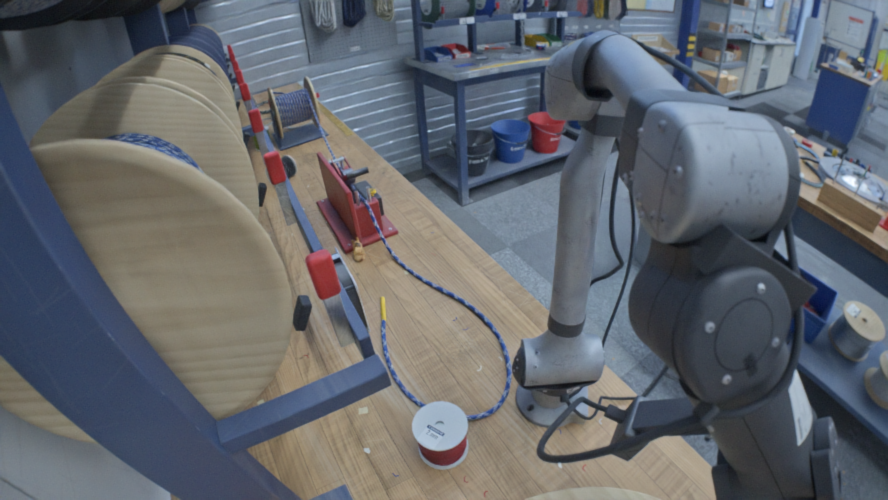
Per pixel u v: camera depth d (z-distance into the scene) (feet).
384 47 8.023
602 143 1.195
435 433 1.564
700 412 0.522
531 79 10.480
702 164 0.453
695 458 1.534
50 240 0.461
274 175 1.618
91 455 1.050
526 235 7.801
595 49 0.882
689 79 14.351
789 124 12.990
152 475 0.801
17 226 0.404
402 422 1.865
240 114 6.111
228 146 1.323
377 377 1.084
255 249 0.904
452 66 7.281
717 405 0.543
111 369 0.611
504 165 9.375
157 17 2.015
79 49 1.957
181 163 0.711
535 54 8.009
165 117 1.138
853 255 3.046
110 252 0.699
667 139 0.502
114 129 1.049
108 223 0.670
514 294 2.521
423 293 2.577
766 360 0.478
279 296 1.004
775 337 0.471
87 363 0.574
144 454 0.755
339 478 1.629
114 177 0.637
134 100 1.046
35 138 0.885
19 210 0.397
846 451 3.438
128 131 1.083
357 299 2.158
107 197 0.645
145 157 0.653
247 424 0.953
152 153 0.659
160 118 1.129
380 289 2.626
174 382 0.800
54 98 1.540
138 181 0.671
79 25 1.971
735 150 0.451
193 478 0.888
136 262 0.747
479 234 7.911
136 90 1.034
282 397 1.027
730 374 0.482
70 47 1.802
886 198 3.087
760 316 0.465
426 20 7.452
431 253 2.888
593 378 1.626
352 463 1.691
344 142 4.604
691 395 0.597
